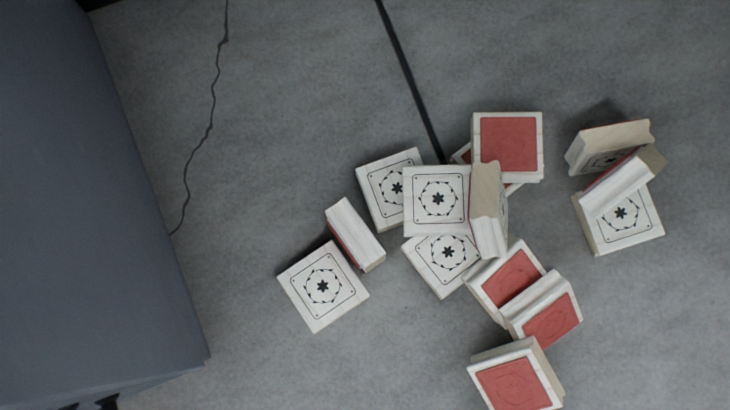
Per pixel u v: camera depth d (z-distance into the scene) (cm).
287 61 94.1
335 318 86.4
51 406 52.5
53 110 65.9
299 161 92.3
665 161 83.2
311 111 93.2
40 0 75.6
